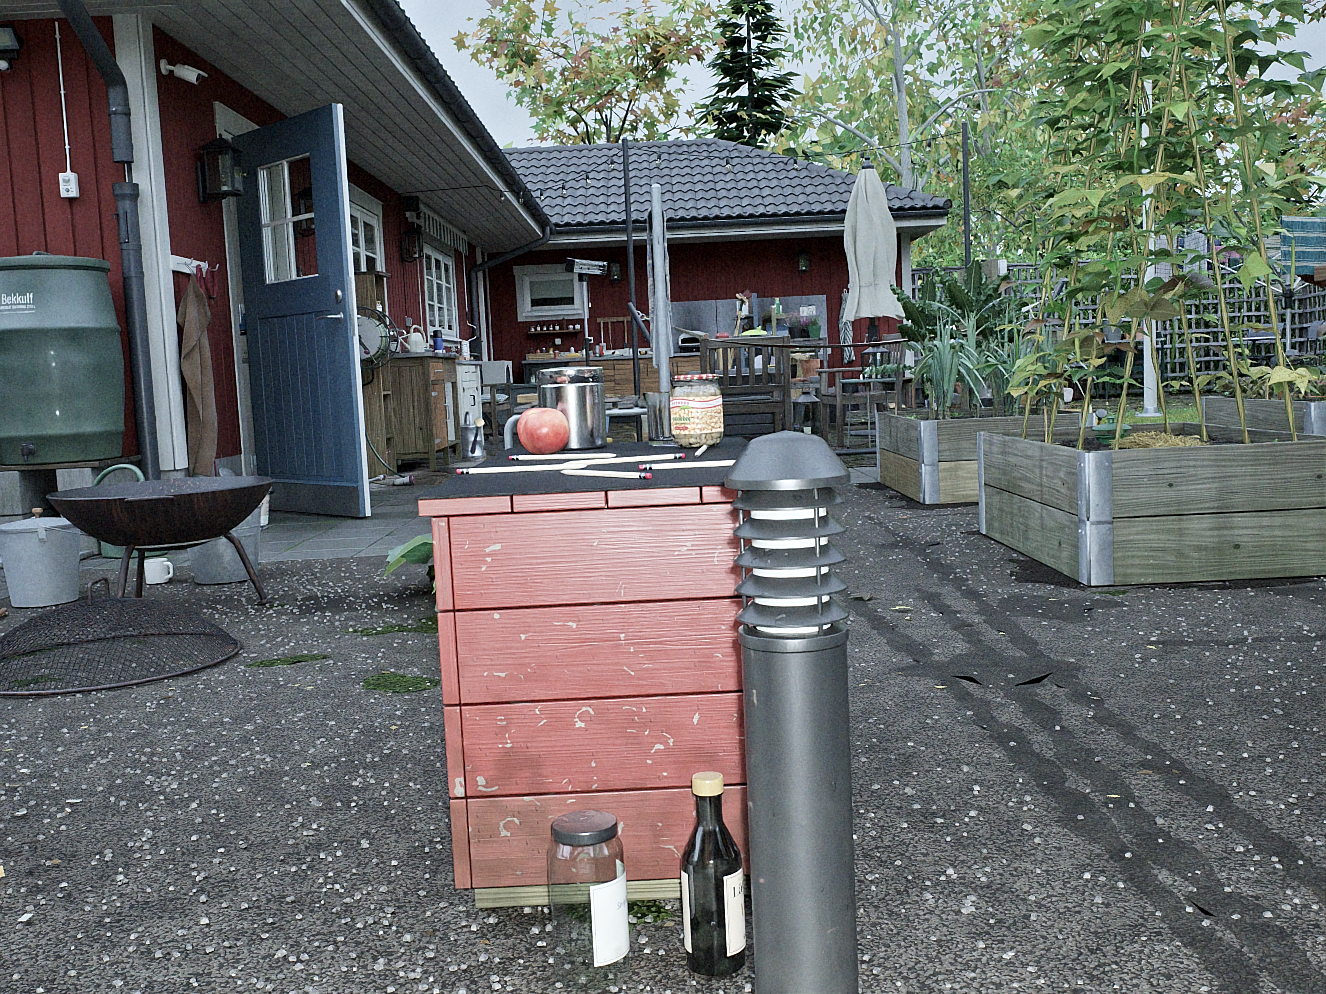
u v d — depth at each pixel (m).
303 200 8.313
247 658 3.172
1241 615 3.116
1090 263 4.396
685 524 1.473
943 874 1.645
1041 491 3.963
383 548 5.152
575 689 1.491
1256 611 3.154
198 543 3.813
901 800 1.927
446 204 12.367
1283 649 2.762
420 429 9.406
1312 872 1.597
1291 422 3.652
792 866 1.034
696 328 17.371
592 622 1.483
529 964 1.453
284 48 6.419
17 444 5.313
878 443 6.857
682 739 1.497
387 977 1.439
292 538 5.649
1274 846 1.686
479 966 1.454
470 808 1.503
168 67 5.970
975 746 2.177
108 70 5.556
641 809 1.505
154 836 1.932
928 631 3.101
